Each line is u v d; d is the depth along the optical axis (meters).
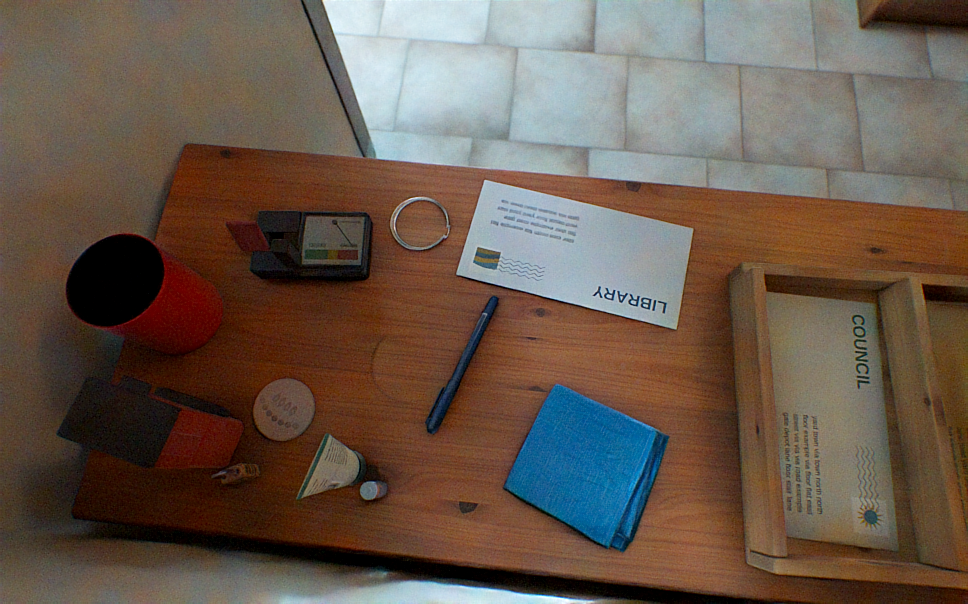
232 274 0.542
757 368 0.460
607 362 0.511
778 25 1.640
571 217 0.553
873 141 1.517
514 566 0.460
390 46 1.635
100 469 0.488
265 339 0.522
